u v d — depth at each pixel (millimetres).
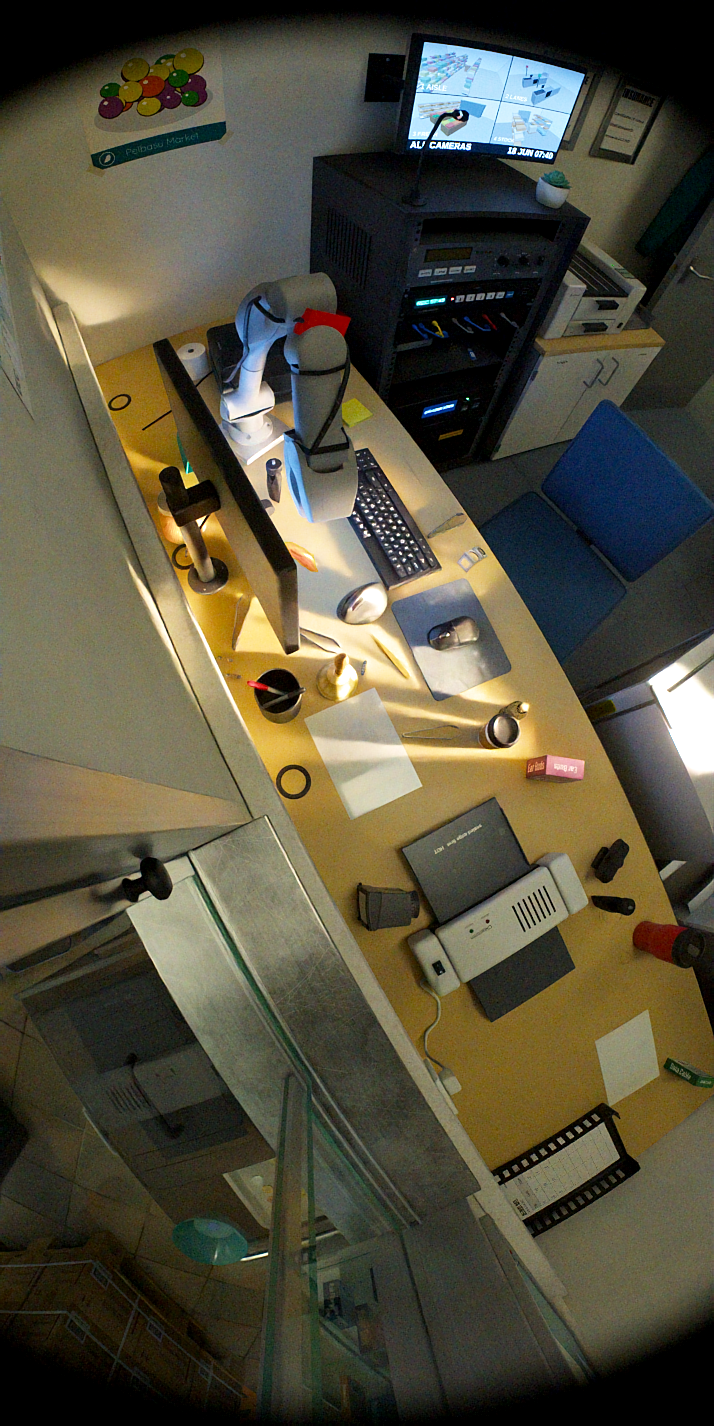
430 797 983
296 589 666
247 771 715
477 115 560
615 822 994
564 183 686
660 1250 532
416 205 704
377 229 797
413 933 933
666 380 1910
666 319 1430
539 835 981
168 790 295
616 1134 846
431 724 1010
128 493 789
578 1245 662
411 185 734
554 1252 674
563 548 1416
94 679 257
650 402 2100
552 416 1717
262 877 573
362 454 1106
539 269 968
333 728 996
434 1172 505
